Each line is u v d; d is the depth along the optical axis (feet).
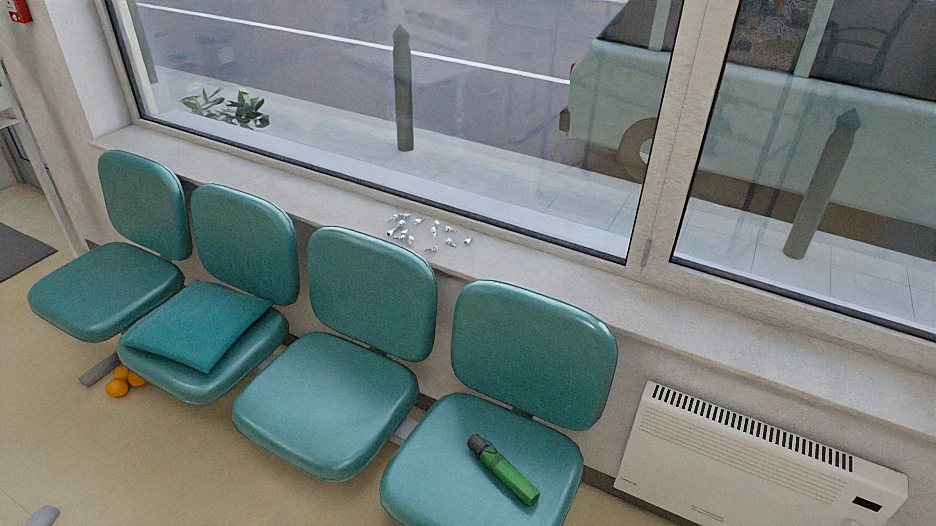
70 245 8.981
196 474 6.551
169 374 5.921
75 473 6.486
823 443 4.791
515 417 5.576
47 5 6.827
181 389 5.808
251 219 6.327
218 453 6.789
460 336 5.519
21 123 7.729
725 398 5.042
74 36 7.231
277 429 5.408
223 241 6.719
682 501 5.528
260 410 5.575
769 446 4.679
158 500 6.267
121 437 6.913
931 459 4.376
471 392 6.759
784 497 4.881
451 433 5.415
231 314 6.324
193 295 6.600
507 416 5.584
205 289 6.707
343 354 6.194
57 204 8.523
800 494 4.779
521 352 5.299
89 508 6.148
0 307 8.734
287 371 5.986
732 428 4.800
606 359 4.849
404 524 4.851
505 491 4.949
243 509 6.227
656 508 6.247
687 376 5.117
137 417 7.164
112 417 7.148
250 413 5.546
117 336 8.313
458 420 5.538
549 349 5.128
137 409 7.265
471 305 5.311
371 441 5.328
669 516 6.215
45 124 8.374
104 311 6.644
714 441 4.925
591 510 6.335
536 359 5.247
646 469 5.531
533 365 5.292
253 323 6.552
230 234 6.616
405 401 5.728
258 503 6.292
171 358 5.949
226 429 7.071
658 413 5.071
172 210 6.911
